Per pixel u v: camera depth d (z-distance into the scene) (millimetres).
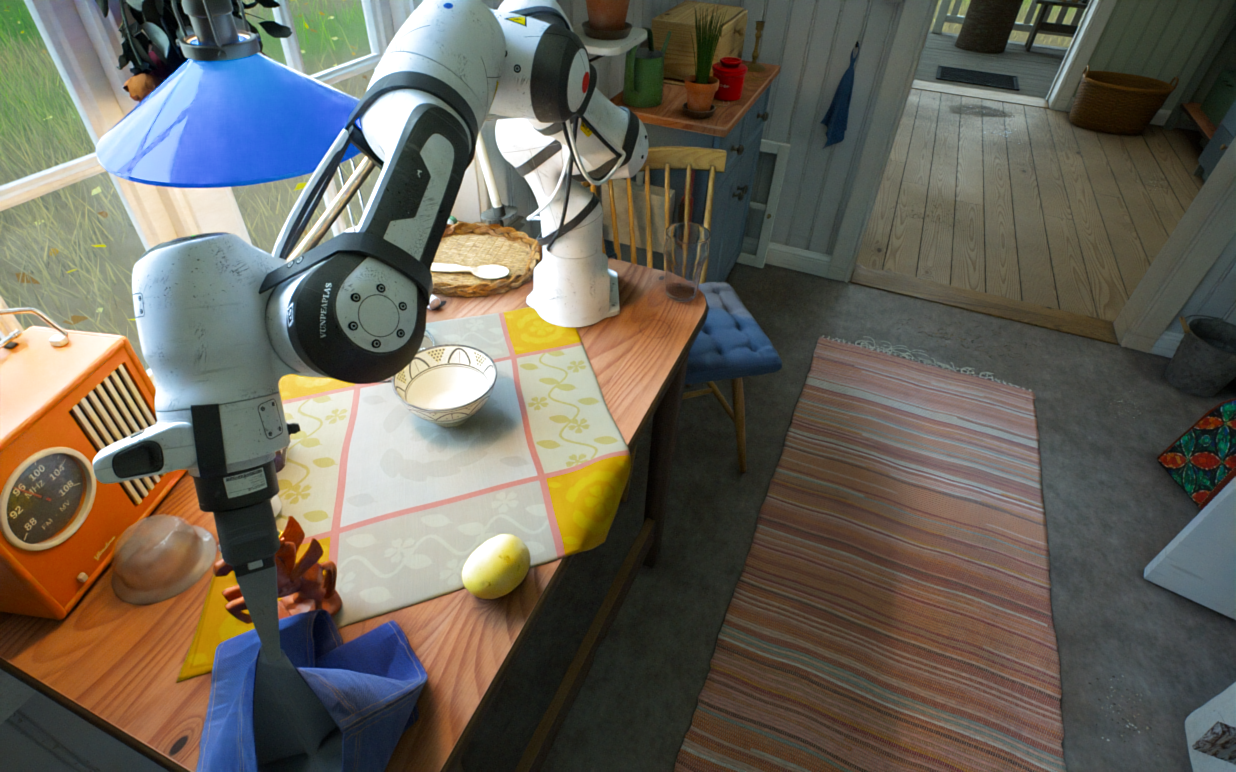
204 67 631
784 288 2802
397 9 1283
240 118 623
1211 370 2265
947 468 2030
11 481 683
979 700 1487
